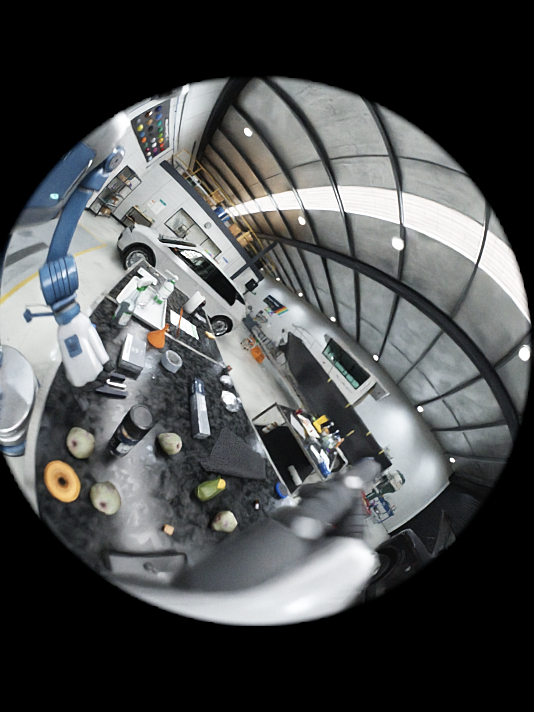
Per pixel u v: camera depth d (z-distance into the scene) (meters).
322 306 9.939
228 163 3.746
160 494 0.271
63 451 0.123
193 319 1.520
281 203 4.598
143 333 0.712
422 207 0.955
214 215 4.948
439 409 3.269
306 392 5.326
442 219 0.740
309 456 1.398
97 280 1.406
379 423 6.080
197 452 0.511
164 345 0.821
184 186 3.547
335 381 5.023
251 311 14.815
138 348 0.555
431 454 3.533
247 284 7.755
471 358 1.218
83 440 0.167
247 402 3.217
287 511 0.057
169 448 0.380
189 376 0.840
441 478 2.377
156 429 0.439
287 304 13.016
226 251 6.309
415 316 3.040
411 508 2.591
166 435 0.410
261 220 7.098
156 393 0.553
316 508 0.057
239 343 6.632
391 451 5.045
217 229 5.442
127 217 3.117
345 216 2.902
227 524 0.283
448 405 2.664
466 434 1.623
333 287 6.780
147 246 2.172
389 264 2.861
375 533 1.985
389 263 2.839
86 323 0.190
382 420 6.053
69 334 0.157
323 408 4.732
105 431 0.272
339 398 4.513
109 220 2.581
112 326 0.526
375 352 6.992
